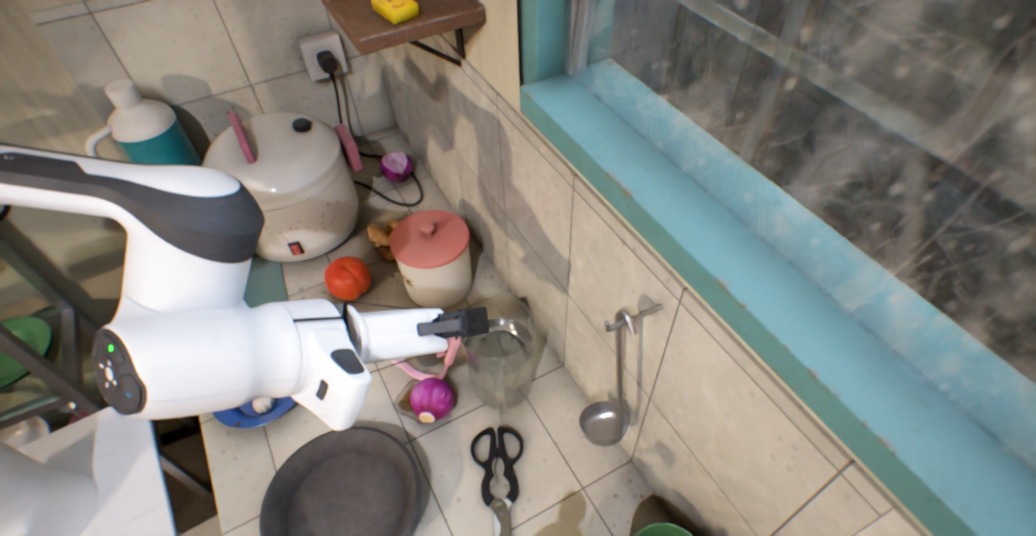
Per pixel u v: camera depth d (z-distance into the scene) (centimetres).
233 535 80.9
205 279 47.4
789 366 42.7
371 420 92.0
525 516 81.8
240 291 51.7
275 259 111.9
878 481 41.8
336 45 120.6
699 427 62.4
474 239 118.0
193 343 43.0
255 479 86.1
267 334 47.6
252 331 46.6
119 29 102.8
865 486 42.5
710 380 56.4
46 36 98.4
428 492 84.3
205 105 118.9
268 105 125.3
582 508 82.4
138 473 98.4
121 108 103.1
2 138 105.8
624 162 56.4
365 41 65.1
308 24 118.0
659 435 73.1
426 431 90.6
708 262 47.7
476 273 111.9
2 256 116.7
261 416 90.6
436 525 81.2
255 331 46.9
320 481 83.4
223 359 44.1
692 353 57.4
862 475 42.4
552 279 85.7
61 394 117.1
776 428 49.7
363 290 106.3
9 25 95.5
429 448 88.7
